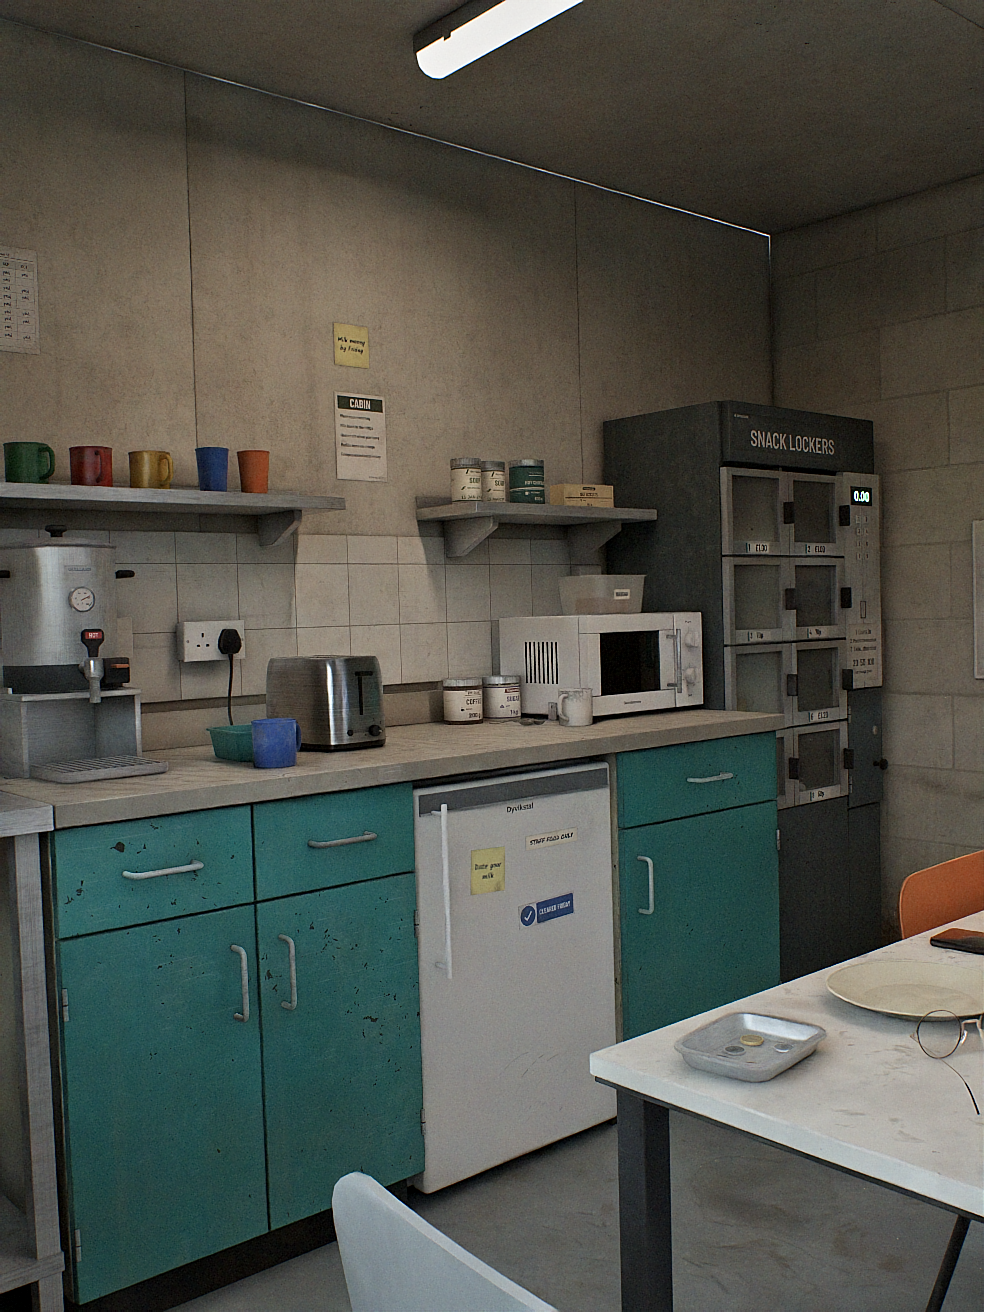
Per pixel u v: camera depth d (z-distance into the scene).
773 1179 2.534
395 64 2.718
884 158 3.381
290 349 2.893
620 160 3.350
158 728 2.650
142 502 2.450
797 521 3.675
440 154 3.175
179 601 2.710
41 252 2.507
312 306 2.931
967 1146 0.998
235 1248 2.196
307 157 2.916
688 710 3.273
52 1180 1.917
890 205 3.737
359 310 3.018
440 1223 2.393
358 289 3.016
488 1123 2.529
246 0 2.410
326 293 2.956
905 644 3.776
